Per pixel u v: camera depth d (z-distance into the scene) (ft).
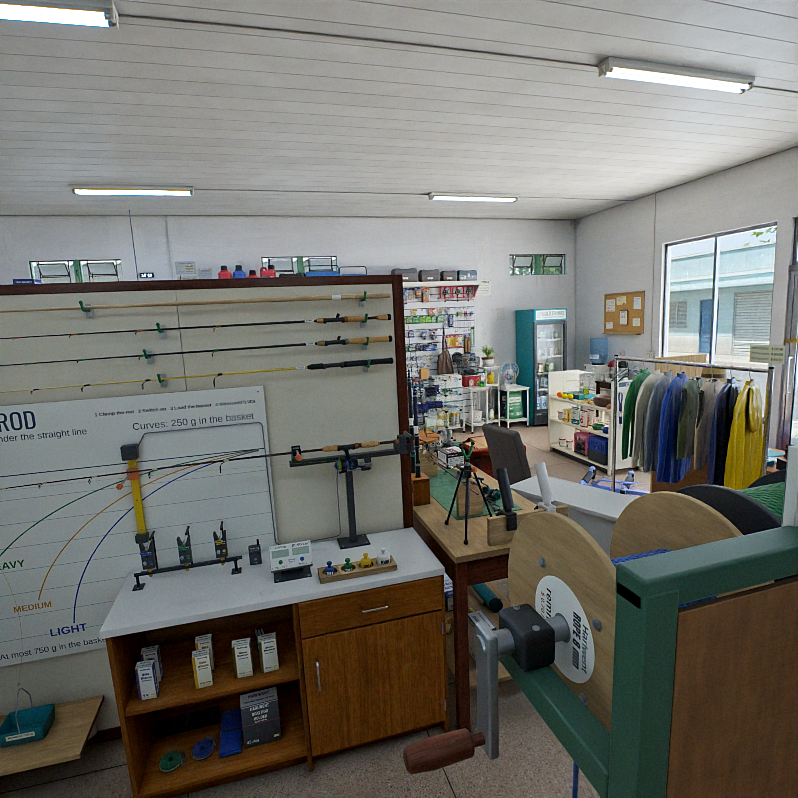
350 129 13.377
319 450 6.959
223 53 9.318
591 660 1.608
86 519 6.673
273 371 7.139
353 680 6.512
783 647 1.231
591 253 26.770
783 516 1.318
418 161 16.377
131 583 6.603
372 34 8.951
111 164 15.094
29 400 6.332
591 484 16.190
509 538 6.863
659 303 22.564
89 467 6.594
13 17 7.483
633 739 1.145
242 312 6.908
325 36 8.875
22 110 11.127
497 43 9.433
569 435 21.966
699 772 1.211
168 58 9.375
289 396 7.253
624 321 24.678
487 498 8.574
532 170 17.962
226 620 7.383
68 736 6.345
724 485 9.129
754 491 2.017
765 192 17.406
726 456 9.716
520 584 2.044
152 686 6.035
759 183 17.581
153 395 6.691
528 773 6.415
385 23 8.632
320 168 16.621
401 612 6.566
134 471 6.334
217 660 6.723
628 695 1.150
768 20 8.915
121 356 6.397
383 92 11.286
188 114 11.899
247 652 6.343
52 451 6.443
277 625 7.470
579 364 28.668
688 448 10.403
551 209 24.827
